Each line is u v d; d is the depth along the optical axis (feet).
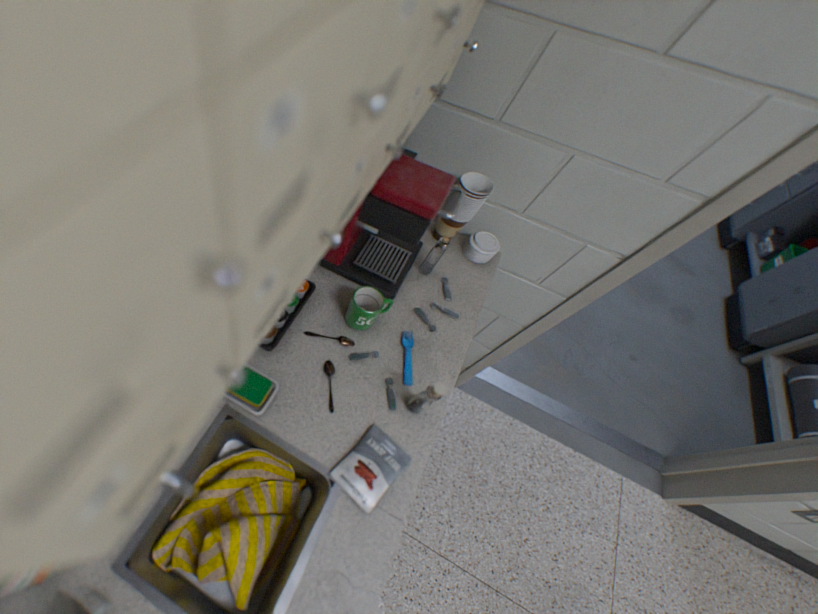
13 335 0.395
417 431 2.671
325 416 2.678
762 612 4.810
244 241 0.831
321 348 2.960
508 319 4.464
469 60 2.759
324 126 0.916
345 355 2.944
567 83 2.573
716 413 6.239
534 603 4.679
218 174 0.595
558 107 2.697
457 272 3.479
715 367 6.714
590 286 3.555
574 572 4.887
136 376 0.695
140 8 0.337
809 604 4.896
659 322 7.153
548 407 6.056
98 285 0.475
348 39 0.781
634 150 2.656
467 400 6.029
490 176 3.308
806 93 2.078
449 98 3.014
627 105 2.499
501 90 2.795
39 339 0.431
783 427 5.726
